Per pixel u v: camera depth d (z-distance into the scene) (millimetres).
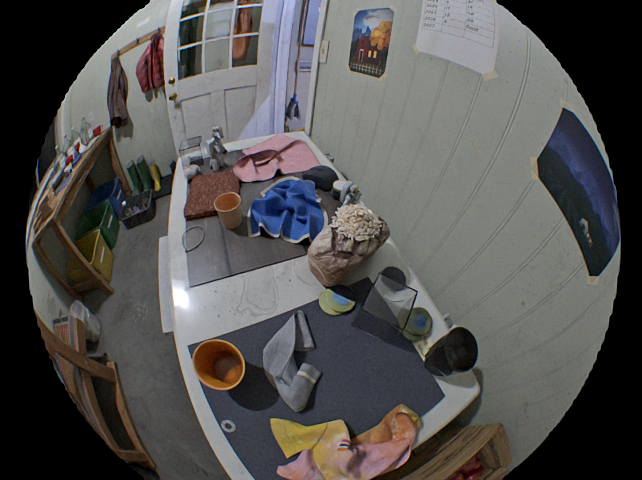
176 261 418
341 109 719
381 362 344
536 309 257
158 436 561
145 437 502
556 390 137
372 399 300
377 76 492
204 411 248
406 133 493
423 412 280
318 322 382
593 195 102
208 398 263
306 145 755
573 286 168
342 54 577
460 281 459
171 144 1656
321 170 602
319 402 292
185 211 484
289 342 336
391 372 332
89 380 385
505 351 330
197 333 336
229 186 555
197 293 384
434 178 462
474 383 313
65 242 549
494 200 329
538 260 252
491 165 311
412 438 235
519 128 221
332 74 682
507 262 325
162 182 1821
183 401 790
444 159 416
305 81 1778
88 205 1179
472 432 321
